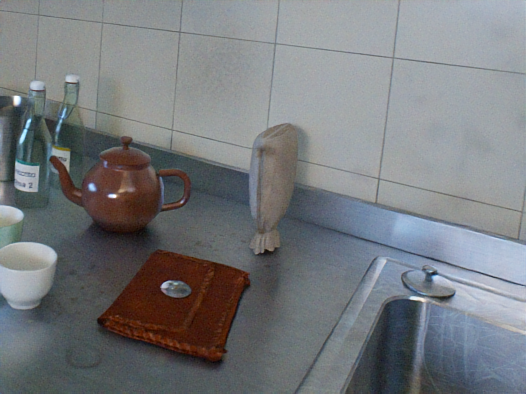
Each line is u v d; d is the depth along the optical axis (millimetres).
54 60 1293
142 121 1145
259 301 668
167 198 994
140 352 558
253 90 995
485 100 775
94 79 1221
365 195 880
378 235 850
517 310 666
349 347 580
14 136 1018
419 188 831
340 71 901
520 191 750
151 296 649
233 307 640
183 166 1065
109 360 542
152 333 574
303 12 936
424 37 823
